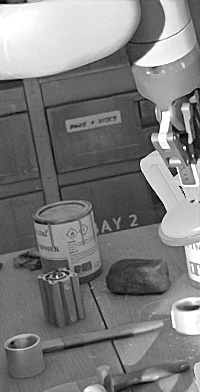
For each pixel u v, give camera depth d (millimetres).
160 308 1850
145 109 3996
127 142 4019
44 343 1763
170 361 1663
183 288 1915
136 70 1182
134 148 4030
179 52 1157
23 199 4017
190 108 1213
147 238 2176
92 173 4048
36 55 1030
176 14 1137
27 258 2145
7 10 1018
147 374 1603
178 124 1207
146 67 1168
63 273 1850
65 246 1979
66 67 1051
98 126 3983
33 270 2107
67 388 1601
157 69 1175
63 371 1686
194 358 1660
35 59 1032
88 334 1767
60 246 1980
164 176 1342
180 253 2073
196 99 1233
